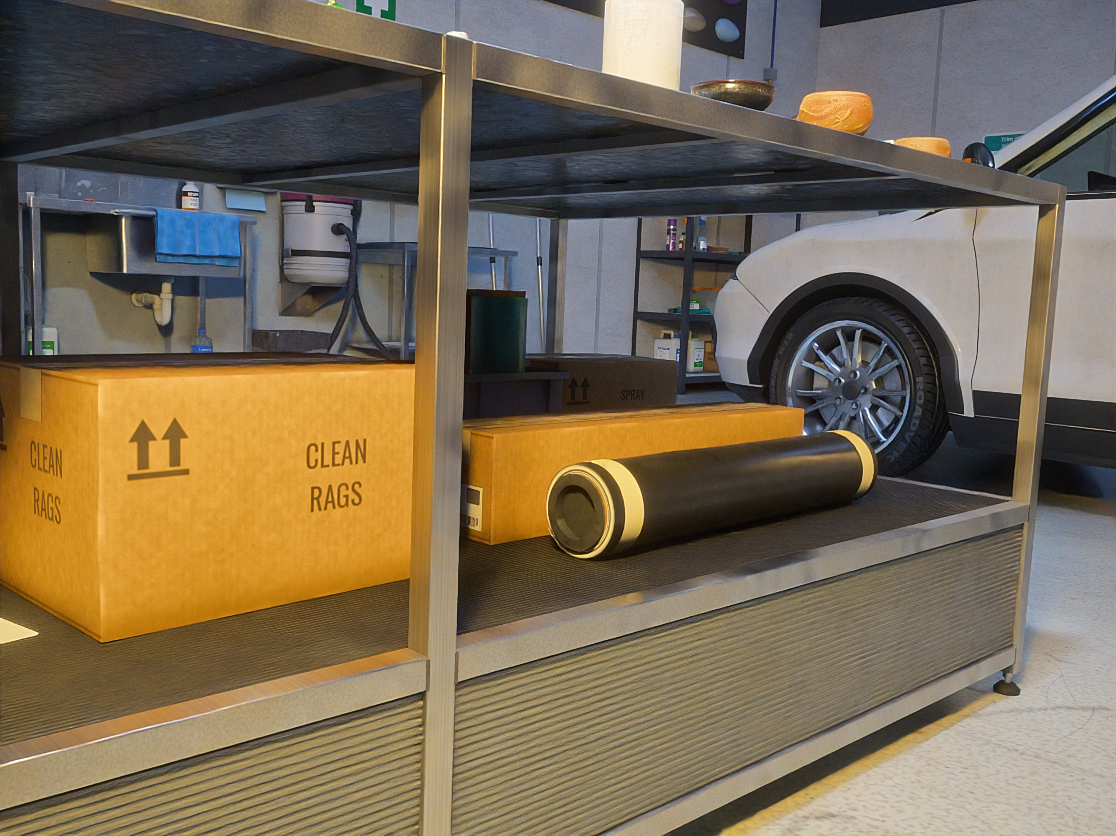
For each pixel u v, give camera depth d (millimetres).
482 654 926
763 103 1174
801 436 1553
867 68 7914
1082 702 1723
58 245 4561
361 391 1045
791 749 1294
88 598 894
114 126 1298
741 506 1367
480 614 1005
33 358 1052
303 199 5001
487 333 1784
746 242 7841
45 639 890
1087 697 1746
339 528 1044
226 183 1886
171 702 768
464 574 1143
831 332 3751
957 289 3378
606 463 1232
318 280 5084
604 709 1056
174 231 4271
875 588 1400
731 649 1194
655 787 1128
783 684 1276
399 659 874
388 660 871
